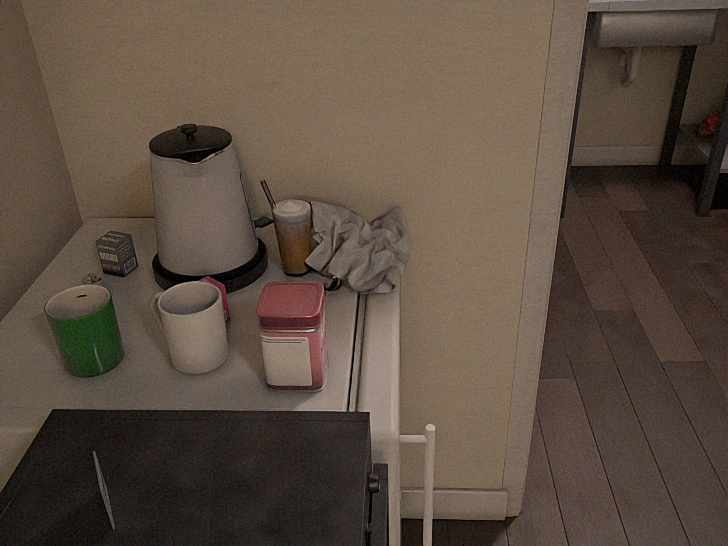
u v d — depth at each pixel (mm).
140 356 939
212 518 623
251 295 1058
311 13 1126
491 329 1437
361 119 1214
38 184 1186
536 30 1124
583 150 3511
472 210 1297
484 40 1136
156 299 915
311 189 1289
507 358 1475
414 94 1187
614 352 2269
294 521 618
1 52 1081
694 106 3386
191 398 864
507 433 1589
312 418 727
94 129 1247
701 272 2665
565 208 3154
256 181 1285
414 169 1259
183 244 1027
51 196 1230
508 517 1731
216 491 649
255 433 711
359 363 938
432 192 1281
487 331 1440
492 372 1496
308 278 1095
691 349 2272
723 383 2129
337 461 676
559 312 2468
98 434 717
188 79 1191
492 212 1297
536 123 1204
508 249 1337
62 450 699
